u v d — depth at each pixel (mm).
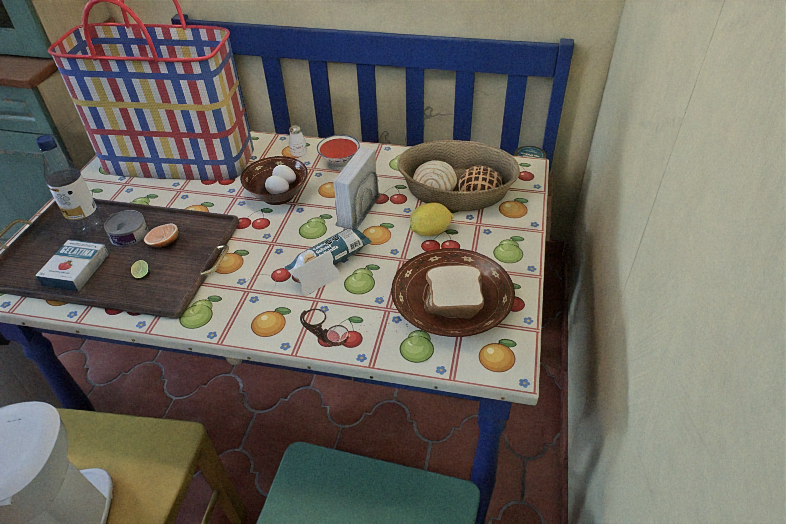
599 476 1248
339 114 2159
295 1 1910
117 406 1938
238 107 1493
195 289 1239
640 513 925
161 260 1313
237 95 1483
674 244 919
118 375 2027
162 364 2055
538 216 1405
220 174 1520
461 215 1414
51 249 1347
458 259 1279
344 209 1352
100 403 1948
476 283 1182
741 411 615
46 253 1337
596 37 1799
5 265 1312
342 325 1173
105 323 1194
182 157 1495
